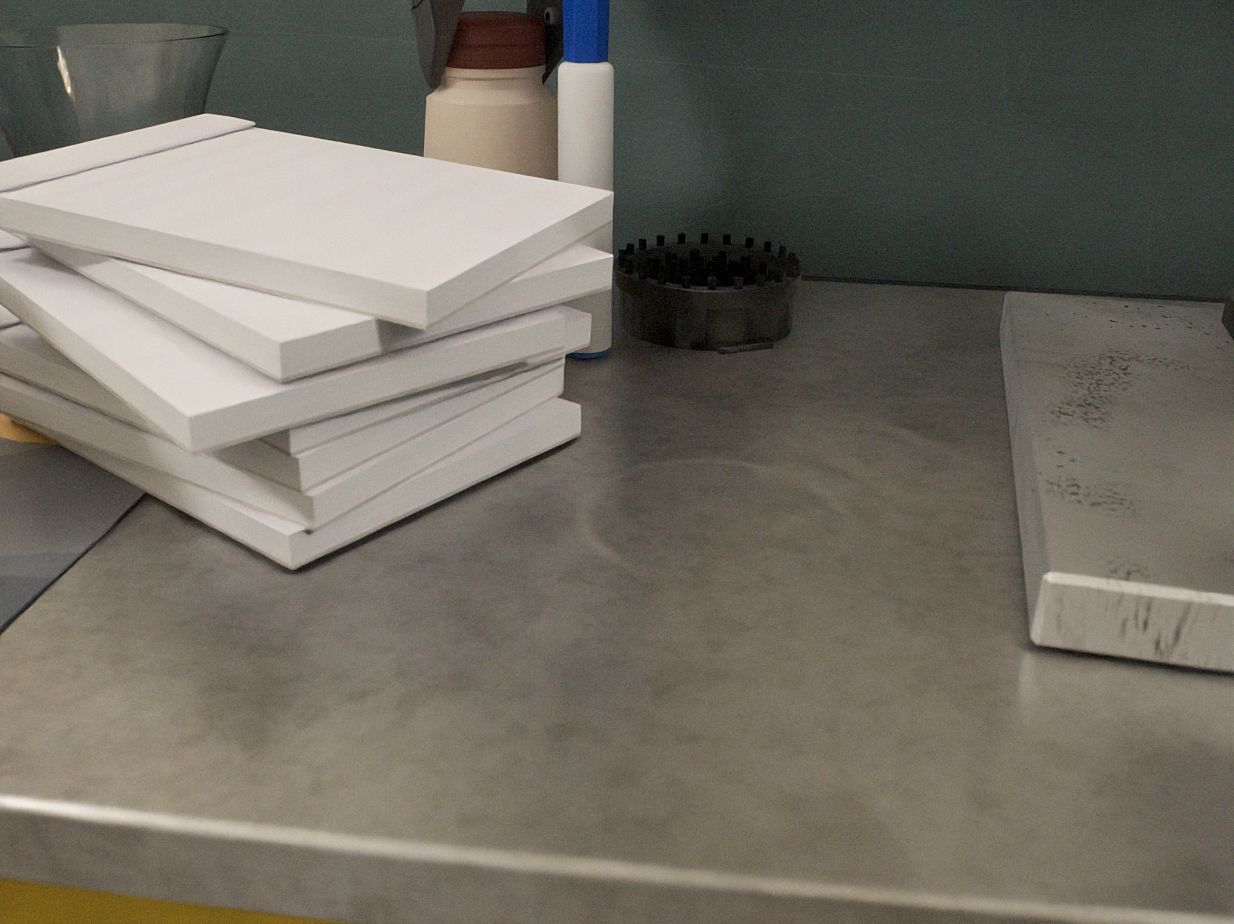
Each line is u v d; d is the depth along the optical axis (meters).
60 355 0.309
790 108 0.478
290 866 0.194
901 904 0.182
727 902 0.185
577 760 0.211
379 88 0.496
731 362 0.403
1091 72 0.458
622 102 0.486
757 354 0.411
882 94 0.471
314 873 0.194
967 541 0.288
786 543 0.286
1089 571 0.237
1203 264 0.483
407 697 0.227
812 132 0.481
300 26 0.489
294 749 0.212
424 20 0.395
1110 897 0.181
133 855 0.198
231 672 0.234
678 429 0.349
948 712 0.225
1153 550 0.246
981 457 0.334
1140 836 0.194
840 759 0.212
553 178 0.417
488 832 0.194
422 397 0.287
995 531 0.293
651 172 0.496
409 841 0.192
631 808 0.199
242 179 0.318
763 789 0.204
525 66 0.400
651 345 0.418
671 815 0.198
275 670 0.235
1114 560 0.242
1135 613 0.234
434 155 0.411
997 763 0.211
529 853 0.190
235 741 0.214
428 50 0.398
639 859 0.188
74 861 0.201
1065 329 0.382
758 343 0.414
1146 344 0.369
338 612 0.255
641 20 0.471
